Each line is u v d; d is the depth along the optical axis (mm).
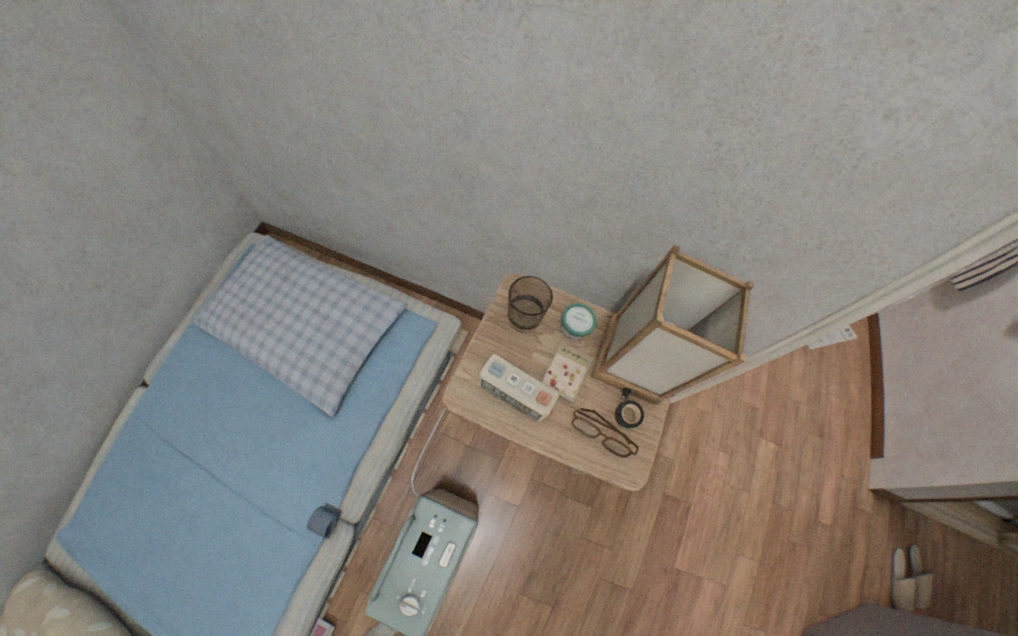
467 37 387
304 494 847
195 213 945
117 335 836
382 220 887
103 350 805
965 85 188
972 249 286
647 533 961
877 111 254
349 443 905
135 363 924
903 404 1013
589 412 650
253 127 718
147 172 746
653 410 658
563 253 714
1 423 565
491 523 954
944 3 155
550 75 397
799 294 515
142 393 914
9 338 549
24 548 654
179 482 820
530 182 580
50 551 694
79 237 643
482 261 872
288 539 799
